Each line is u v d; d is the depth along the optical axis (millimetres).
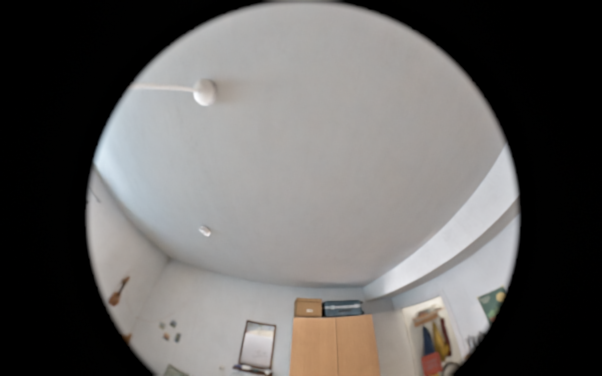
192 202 658
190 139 387
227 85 264
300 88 290
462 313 529
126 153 346
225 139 408
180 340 850
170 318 1010
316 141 420
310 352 815
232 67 222
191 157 448
